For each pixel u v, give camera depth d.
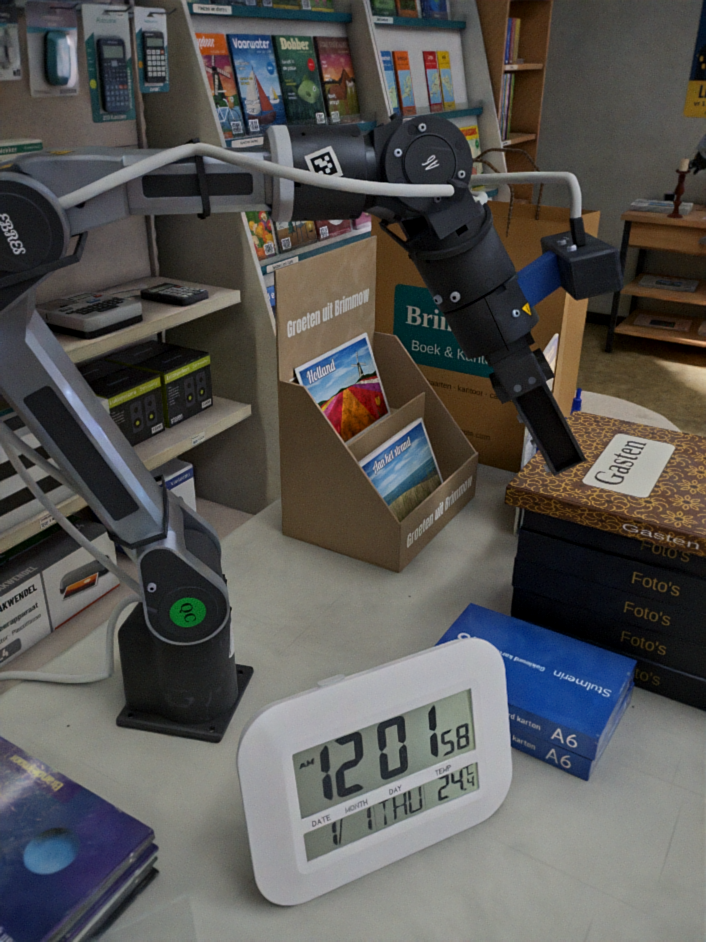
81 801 0.553
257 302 2.456
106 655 0.712
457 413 1.097
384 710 0.533
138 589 0.676
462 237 0.535
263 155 0.505
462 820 0.582
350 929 0.521
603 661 0.685
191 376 2.410
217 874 0.556
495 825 0.592
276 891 0.524
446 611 0.817
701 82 4.412
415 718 0.548
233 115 2.500
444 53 3.642
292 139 0.507
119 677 0.729
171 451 2.271
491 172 3.941
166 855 0.568
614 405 2.792
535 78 4.245
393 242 1.049
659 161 4.664
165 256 2.573
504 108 3.946
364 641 0.775
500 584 0.859
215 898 0.540
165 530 0.580
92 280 2.336
